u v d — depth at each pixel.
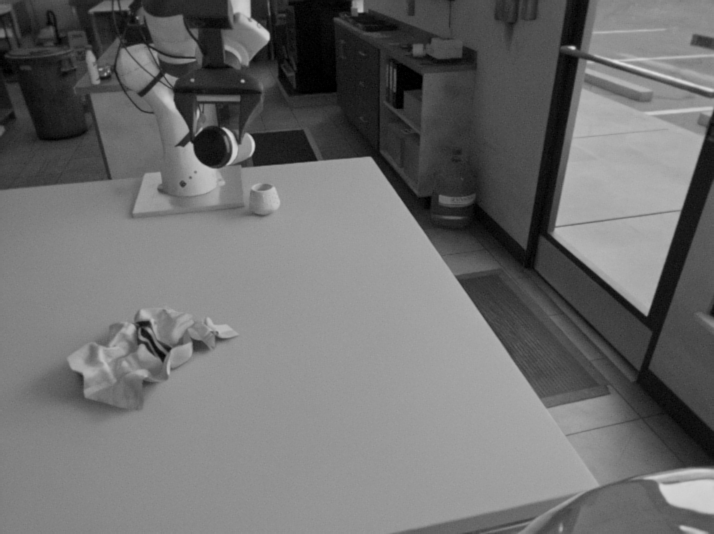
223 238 1.316
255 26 0.865
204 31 0.814
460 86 3.176
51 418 0.822
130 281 1.154
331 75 5.730
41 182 4.051
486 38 2.977
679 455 1.848
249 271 1.183
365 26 4.244
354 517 0.676
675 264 1.896
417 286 1.124
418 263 1.204
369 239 1.302
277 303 1.078
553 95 2.447
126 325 0.923
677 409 1.956
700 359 1.828
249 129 5.112
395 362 0.924
